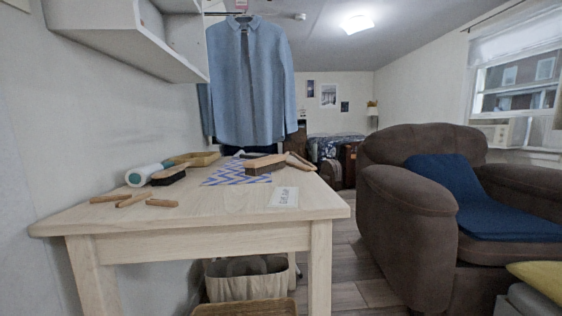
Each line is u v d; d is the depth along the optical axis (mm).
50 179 375
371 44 3345
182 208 371
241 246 390
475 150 1318
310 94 5064
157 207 379
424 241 774
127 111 590
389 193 934
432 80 3310
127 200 394
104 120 505
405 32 2936
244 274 1036
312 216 351
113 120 535
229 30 1120
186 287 933
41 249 341
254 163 565
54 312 357
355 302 1022
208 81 858
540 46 1951
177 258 386
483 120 2392
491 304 834
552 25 1871
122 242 372
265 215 345
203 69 854
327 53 3705
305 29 2746
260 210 351
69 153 413
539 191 970
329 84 5053
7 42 321
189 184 528
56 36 397
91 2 377
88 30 390
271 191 451
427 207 768
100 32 398
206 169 713
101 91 500
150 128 701
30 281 323
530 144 2142
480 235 801
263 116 1183
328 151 3250
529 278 660
